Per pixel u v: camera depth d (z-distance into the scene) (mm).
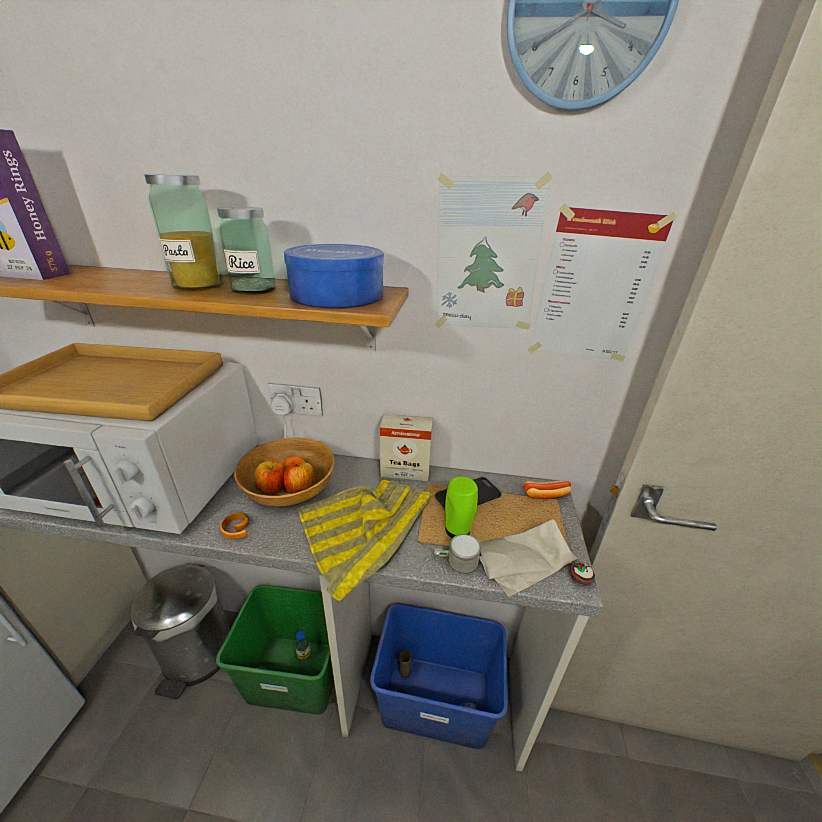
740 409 754
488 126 721
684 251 775
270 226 866
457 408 1027
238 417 1046
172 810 1159
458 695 1436
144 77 761
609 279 819
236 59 726
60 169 870
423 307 906
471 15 650
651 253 784
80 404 779
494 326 904
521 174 750
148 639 1296
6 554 1093
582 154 721
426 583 809
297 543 874
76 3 719
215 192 847
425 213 808
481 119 717
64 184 885
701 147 692
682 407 773
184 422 841
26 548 1143
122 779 1214
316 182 809
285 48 707
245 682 1286
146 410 771
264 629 1537
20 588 1138
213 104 766
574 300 850
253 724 1345
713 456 812
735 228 615
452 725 1233
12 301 1062
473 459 1101
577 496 1113
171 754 1269
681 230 758
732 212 606
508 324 897
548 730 1356
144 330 1047
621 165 721
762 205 595
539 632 1133
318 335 980
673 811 1191
